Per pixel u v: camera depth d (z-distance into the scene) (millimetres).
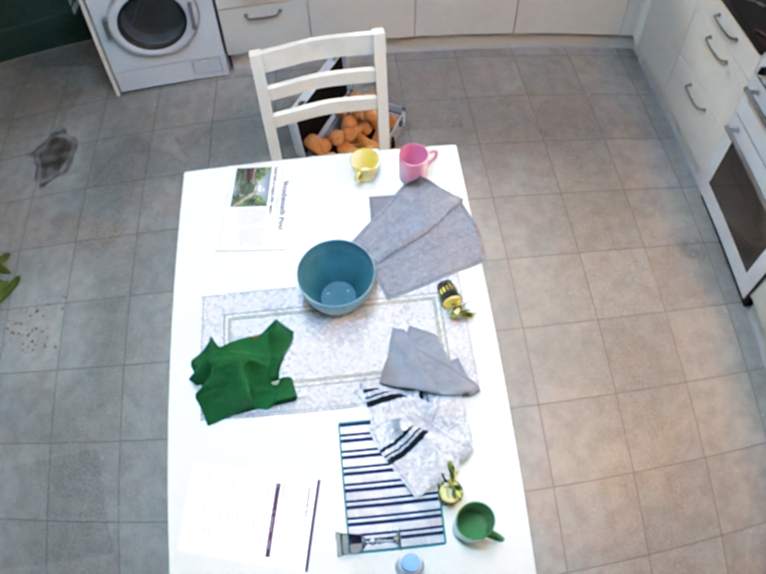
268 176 1779
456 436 1409
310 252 1525
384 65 1890
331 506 1349
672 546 1957
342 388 1478
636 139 2838
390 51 3117
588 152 2794
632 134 2853
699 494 2041
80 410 2237
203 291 1612
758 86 1974
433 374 1477
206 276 1633
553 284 2465
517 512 1333
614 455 2130
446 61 3093
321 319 1563
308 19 2808
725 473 2071
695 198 2670
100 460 2144
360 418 1446
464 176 2726
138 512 2055
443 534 1313
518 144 2815
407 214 1709
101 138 2906
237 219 1710
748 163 2140
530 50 3141
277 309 1578
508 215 2625
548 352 2328
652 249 2539
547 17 2897
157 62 2909
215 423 1443
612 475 2095
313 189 1760
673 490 2055
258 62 1779
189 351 1531
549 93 2980
